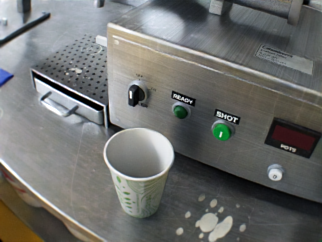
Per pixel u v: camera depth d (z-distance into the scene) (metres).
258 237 0.368
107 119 0.498
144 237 0.349
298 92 0.333
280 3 0.410
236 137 0.394
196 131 0.416
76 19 0.835
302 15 0.520
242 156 0.406
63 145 0.456
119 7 0.938
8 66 0.602
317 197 0.391
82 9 0.897
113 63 0.418
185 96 0.393
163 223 0.373
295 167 0.380
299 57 0.383
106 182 0.414
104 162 0.445
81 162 0.436
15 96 0.526
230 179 0.454
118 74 0.424
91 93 0.501
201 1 0.501
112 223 0.358
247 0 0.430
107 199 0.390
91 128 0.500
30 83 0.569
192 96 0.390
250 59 0.362
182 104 0.398
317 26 0.489
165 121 0.430
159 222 0.373
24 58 0.638
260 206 0.415
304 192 0.395
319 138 0.339
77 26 0.800
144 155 0.388
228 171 0.435
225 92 0.367
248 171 0.415
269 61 0.363
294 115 0.345
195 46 0.370
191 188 0.431
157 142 0.371
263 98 0.351
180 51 0.369
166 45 0.373
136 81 0.413
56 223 0.859
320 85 0.335
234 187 0.442
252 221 0.391
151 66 0.393
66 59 0.573
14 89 0.542
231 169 0.426
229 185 0.444
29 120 0.483
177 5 0.472
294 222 0.392
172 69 0.382
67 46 0.613
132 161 0.389
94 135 0.488
